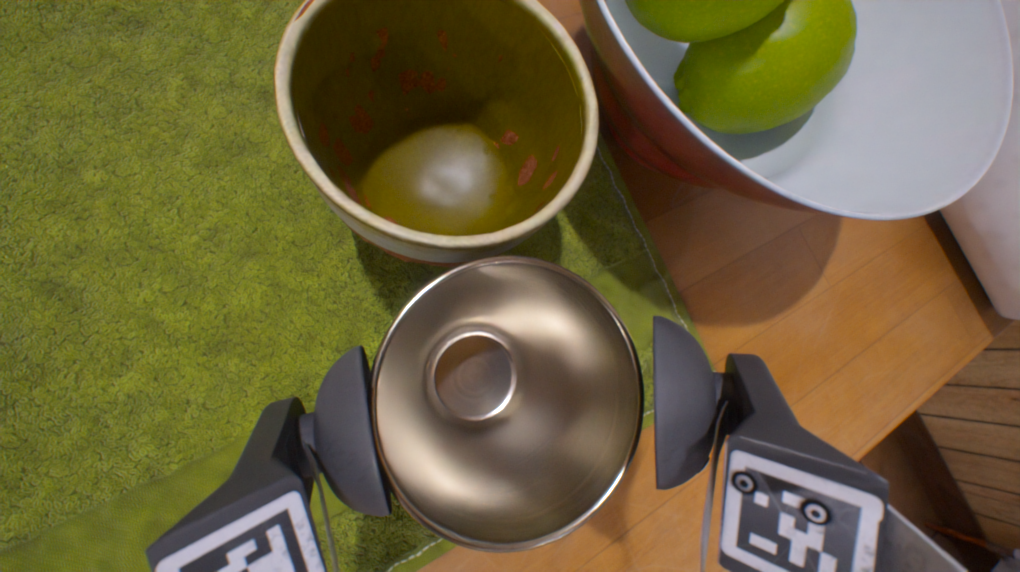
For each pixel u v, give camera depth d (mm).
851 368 225
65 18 156
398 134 164
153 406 141
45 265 140
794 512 59
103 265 145
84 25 157
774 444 60
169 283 149
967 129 153
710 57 175
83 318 140
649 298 197
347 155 145
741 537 63
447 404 160
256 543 61
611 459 105
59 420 134
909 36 178
